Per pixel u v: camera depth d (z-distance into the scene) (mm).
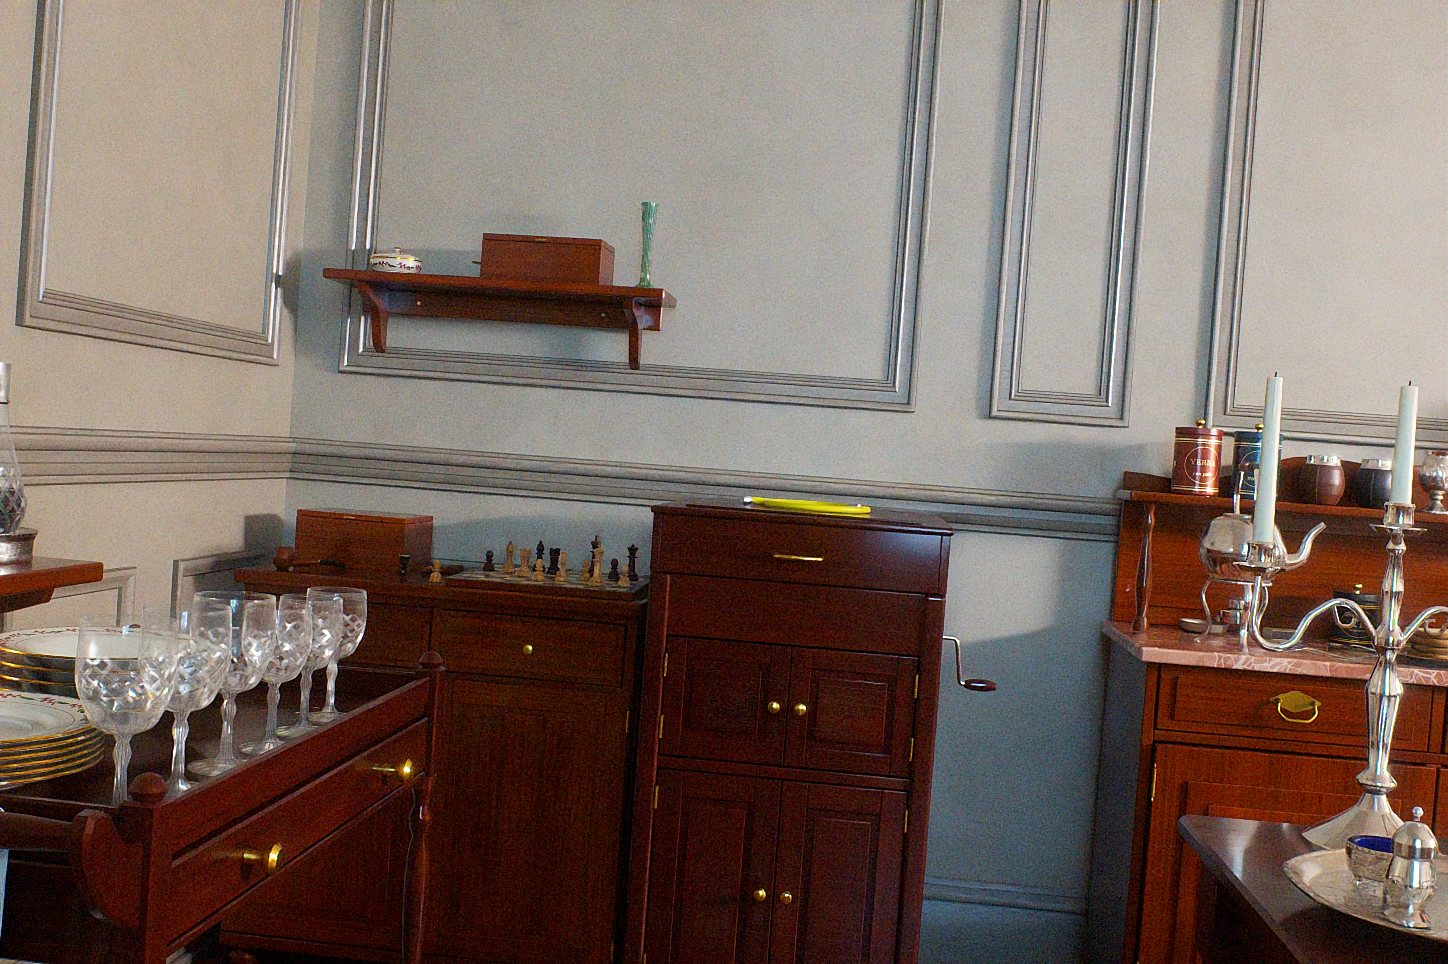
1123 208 3105
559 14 3233
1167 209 3109
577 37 3230
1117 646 2988
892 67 3162
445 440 3272
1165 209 3109
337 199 3289
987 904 3148
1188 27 3099
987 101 3143
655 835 2549
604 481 3221
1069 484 3137
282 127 3122
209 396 2895
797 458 3195
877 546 2501
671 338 3218
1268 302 3091
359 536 3022
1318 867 1315
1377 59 3061
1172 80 3104
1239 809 2621
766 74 3189
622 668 2787
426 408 3276
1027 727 3154
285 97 3122
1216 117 3096
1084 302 3129
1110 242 3121
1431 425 3051
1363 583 3011
